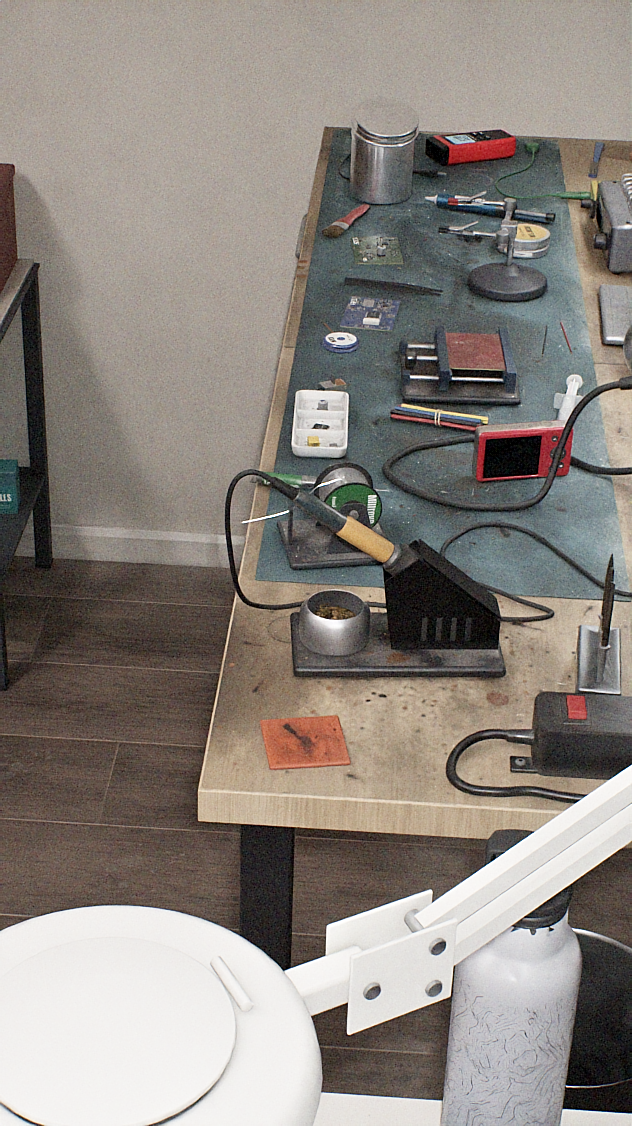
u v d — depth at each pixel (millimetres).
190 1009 791
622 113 2717
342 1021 2238
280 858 1417
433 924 850
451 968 859
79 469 3081
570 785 1380
